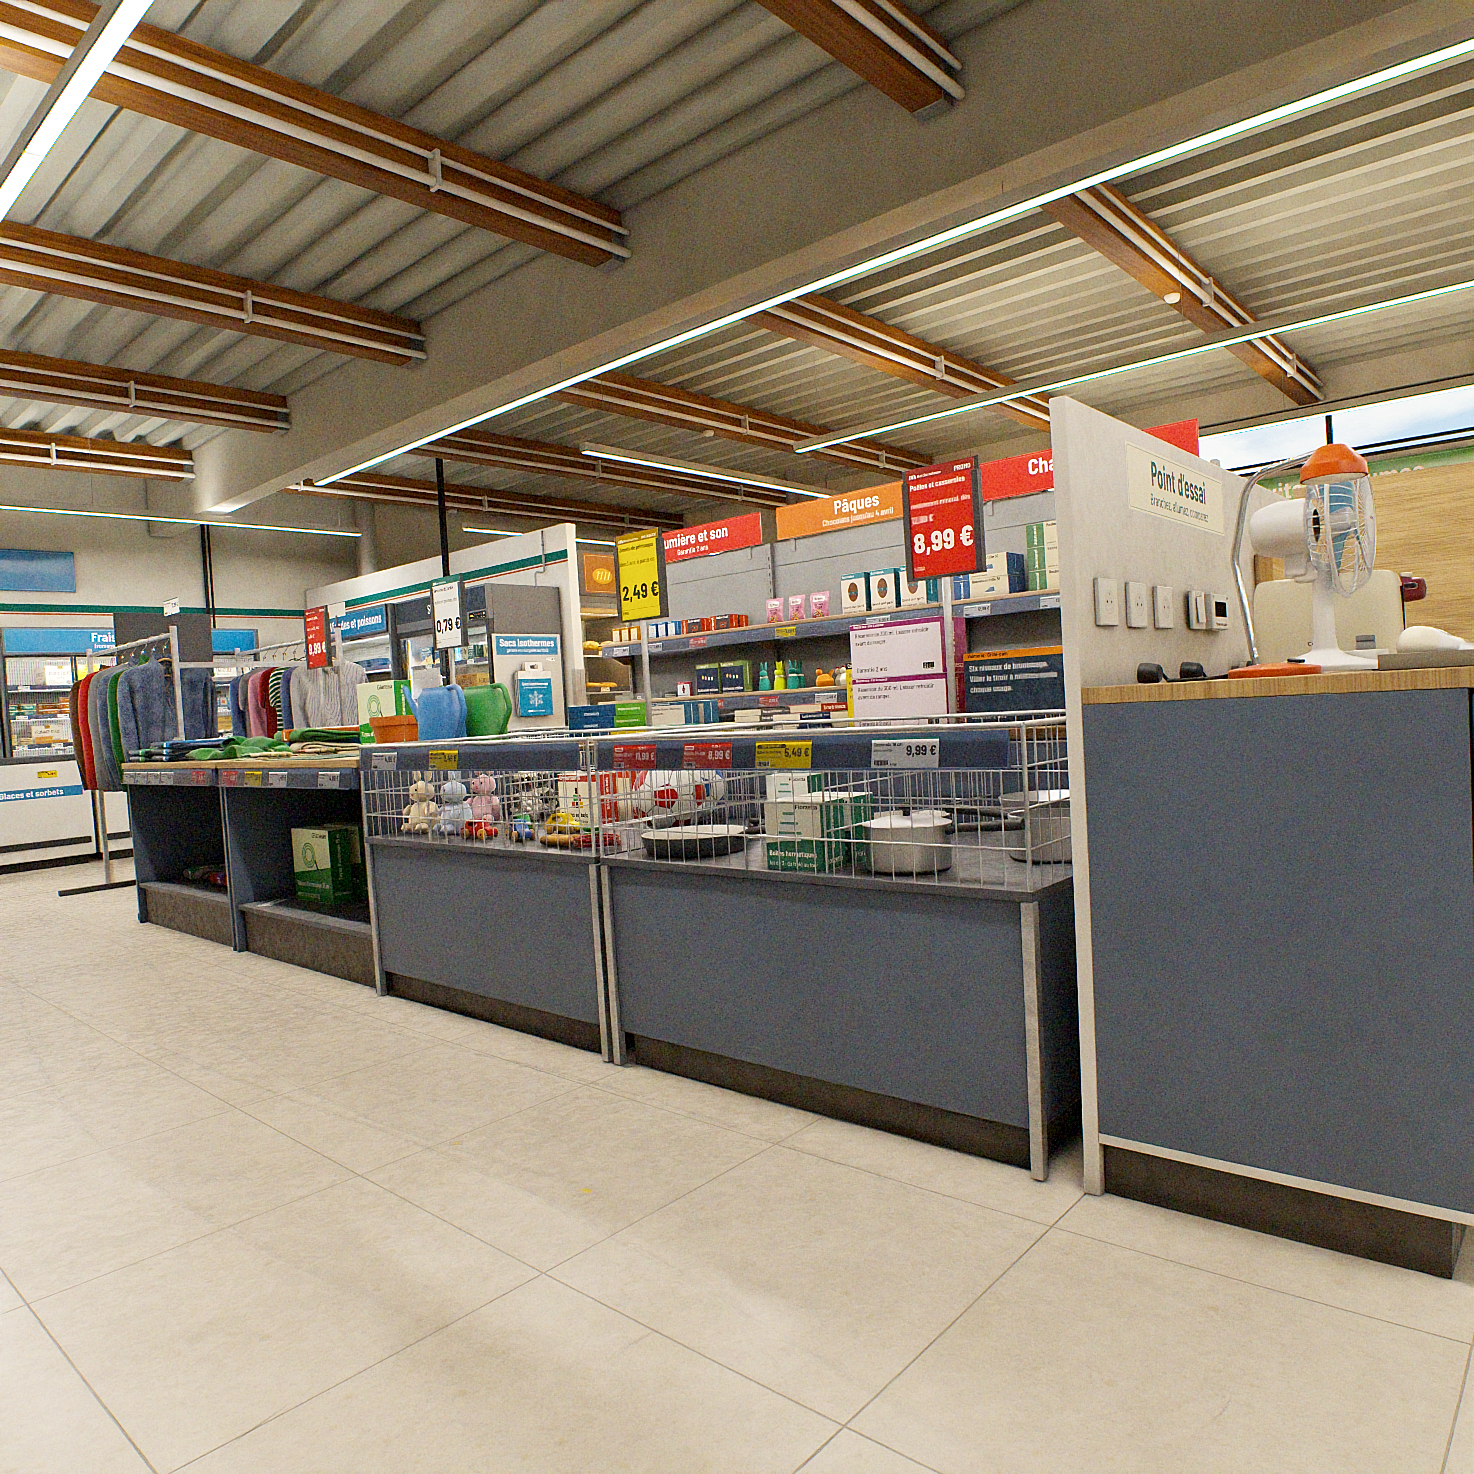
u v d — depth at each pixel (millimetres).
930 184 4558
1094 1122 1784
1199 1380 1284
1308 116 5308
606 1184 1960
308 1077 2654
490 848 2925
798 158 5026
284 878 4372
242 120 4243
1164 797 1668
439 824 3349
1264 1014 1585
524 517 13359
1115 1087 1754
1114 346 8871
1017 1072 1885
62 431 9531
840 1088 2198
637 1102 2369
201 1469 1221
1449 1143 1424
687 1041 2461
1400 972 1455
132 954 4290
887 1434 1232
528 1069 2633
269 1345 1480
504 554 9719
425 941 3217
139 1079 2694
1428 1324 1350
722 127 5198
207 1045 2969
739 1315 1504
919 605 5448
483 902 2988
